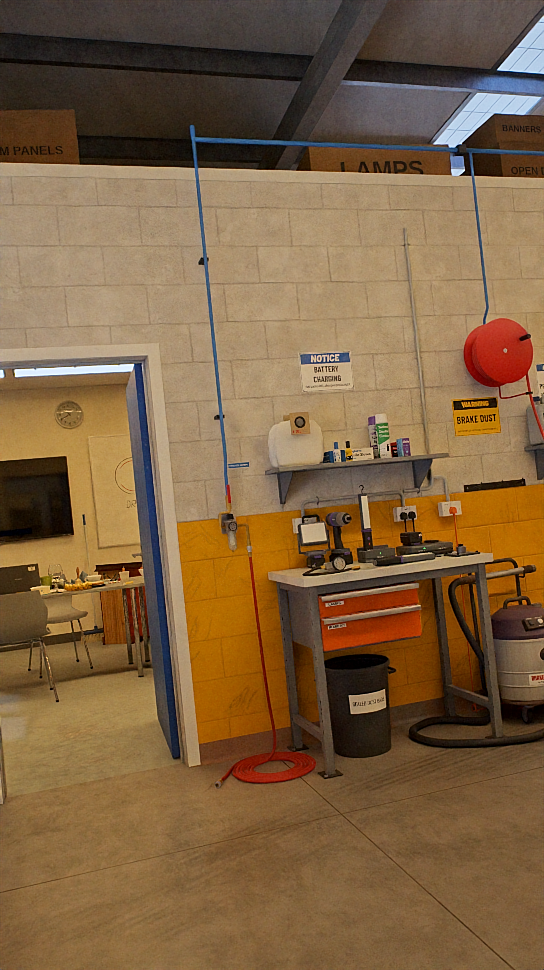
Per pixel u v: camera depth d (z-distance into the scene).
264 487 4.136
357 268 4.360
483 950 2.145
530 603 4.278
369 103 7.210
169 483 3.985
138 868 2.861
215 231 4.132
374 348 4.364
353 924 2.342
